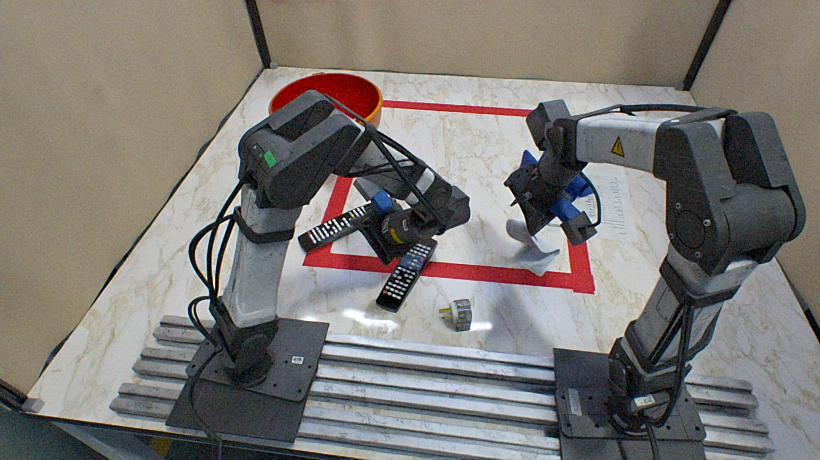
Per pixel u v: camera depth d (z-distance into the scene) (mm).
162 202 1061
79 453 1490
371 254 955
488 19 1318
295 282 909
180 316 813
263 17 1409
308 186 516
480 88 1401
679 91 1371
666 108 534
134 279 920
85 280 864
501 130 1250
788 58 962
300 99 538
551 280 903
